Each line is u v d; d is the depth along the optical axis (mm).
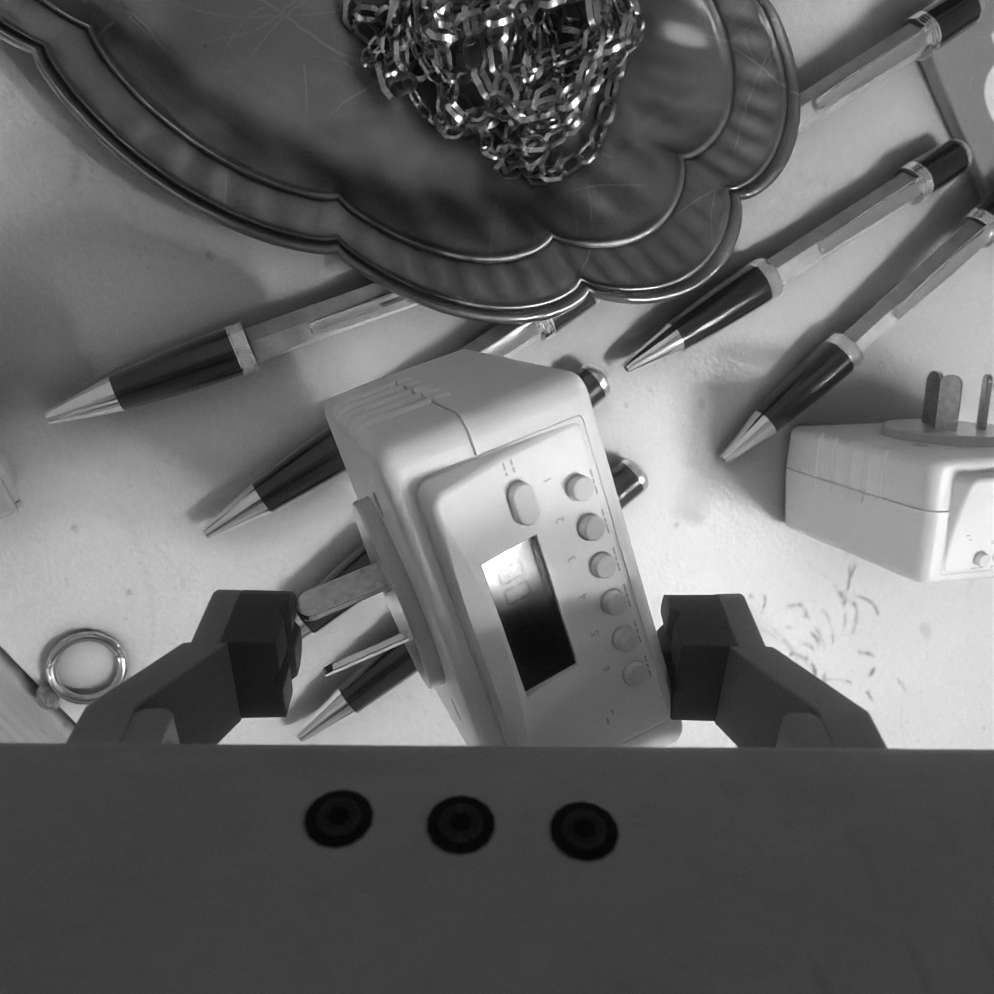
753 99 260
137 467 252
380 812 108
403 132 248
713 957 92
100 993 88
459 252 248
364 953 92
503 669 141
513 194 260
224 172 227
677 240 263
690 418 296
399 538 144
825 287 299
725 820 107
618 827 106
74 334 240
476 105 252
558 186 263
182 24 228
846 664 336
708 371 294
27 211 231
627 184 263
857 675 339
